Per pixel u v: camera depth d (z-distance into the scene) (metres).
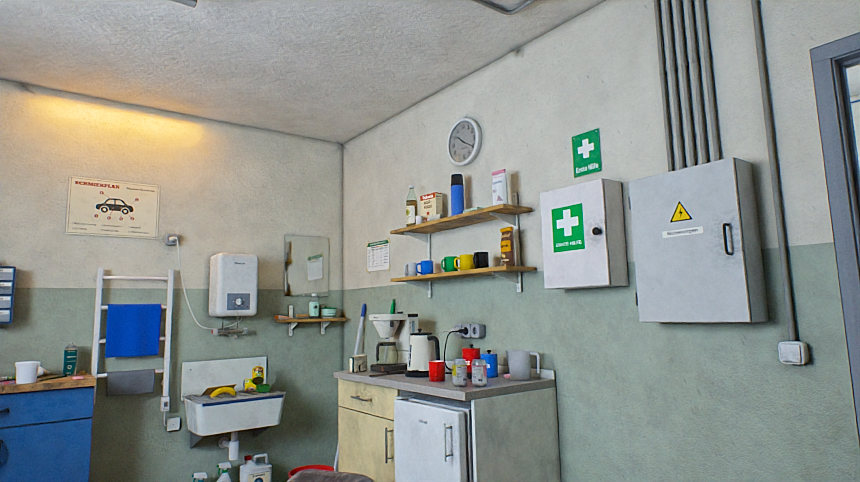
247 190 3.906
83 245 3.252
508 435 2.312
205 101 3.493
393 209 3.765
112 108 3.440
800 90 1.805
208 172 3.754
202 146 3.750
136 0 2.369
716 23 2.043
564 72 2.619
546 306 2.616
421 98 3.526
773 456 1.799
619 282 2.224
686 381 2.047
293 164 4.149
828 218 1.719
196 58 2.911
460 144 3.186
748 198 1.855
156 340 3.354
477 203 3.063
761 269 1.848
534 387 2.444
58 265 3.165
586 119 2.496
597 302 2.385
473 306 3.035
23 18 2.487
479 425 2.221
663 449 2.103
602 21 2.460
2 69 2.987
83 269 3.237
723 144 1.995
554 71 2.670
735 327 1.920
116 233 3.362
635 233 2.097
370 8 2.471
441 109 3.394
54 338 3.110
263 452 3.747
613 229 2.245
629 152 2.307
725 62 2.007
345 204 4.337
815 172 1.755
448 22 2.607
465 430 2.238
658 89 2.218
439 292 3.289
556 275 2.397
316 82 3.245
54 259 3.157
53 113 3.242
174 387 3.457
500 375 2.730
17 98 3.144
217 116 3.756
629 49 2.337
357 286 4.100
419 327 3.431
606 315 2.343
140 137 3.518
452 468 2.210
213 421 3.211
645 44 2.277
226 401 3.252
